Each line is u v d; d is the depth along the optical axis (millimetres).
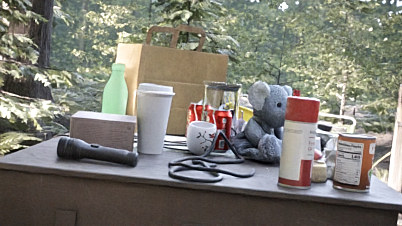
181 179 1216
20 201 1239
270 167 1519
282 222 1219
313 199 1201
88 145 1328
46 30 8791
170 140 1851
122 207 1231
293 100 1249
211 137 1591
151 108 1528
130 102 1985
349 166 1282
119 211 1231
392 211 1208
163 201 1226
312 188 1274
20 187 1237
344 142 1290
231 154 1662
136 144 1676
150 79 1987
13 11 7434
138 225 1231
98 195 1231
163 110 1538
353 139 1278
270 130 1633
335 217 1213
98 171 1226
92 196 1232
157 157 1500
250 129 1614
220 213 1223
